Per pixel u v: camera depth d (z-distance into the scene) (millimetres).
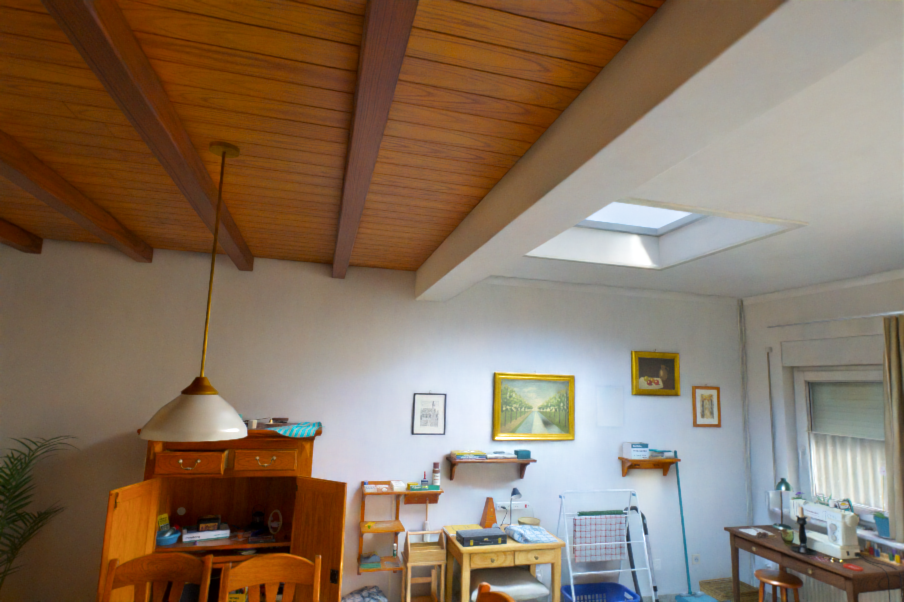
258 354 3750
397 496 3865
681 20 1108
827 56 983
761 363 4730
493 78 1483
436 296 3913
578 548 3824
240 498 3528
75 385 3419
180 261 3689
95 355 3472
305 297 3891
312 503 3097
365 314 3996
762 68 1026
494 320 4278
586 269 3932
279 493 3598
